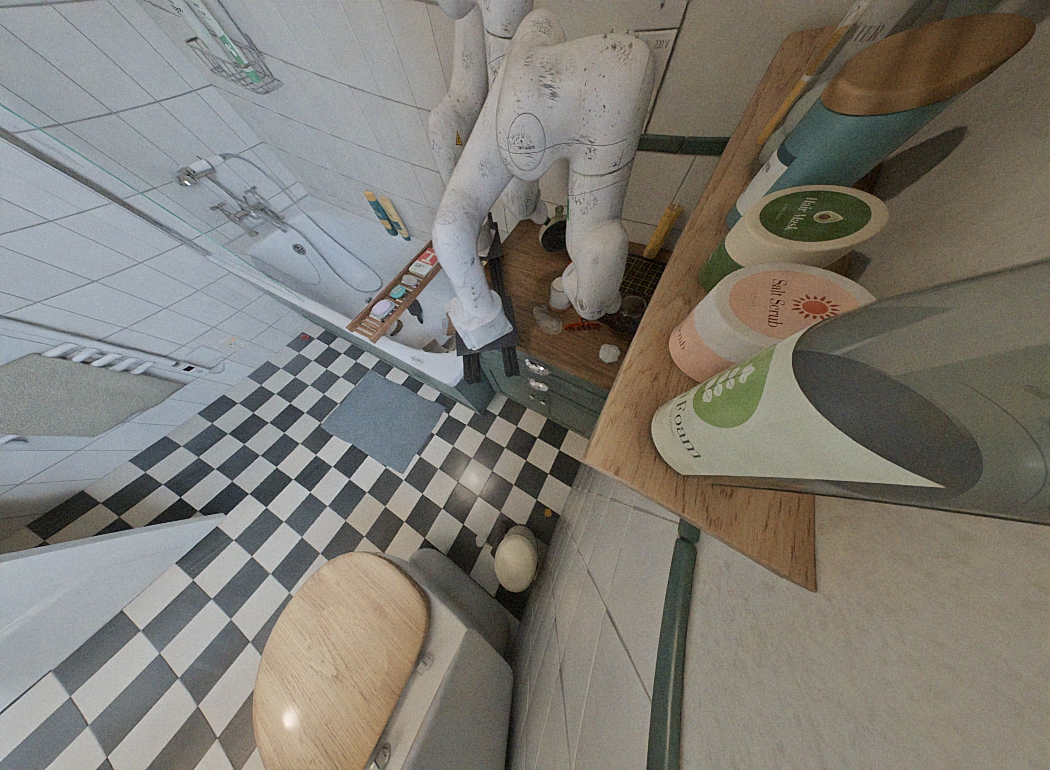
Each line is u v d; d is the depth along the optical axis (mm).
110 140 1179
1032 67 244
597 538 528
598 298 394
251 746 1043
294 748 696
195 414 1641
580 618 450
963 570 131
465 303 512
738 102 516
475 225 415
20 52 1069
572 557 659
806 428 91
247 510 1368
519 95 238
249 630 1166
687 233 303
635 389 224
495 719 583
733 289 182
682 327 218
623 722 266
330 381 1671
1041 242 170
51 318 1231
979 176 218
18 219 1130
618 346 627
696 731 206
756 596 193
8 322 1149
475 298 497
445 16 629
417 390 1583
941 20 223
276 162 1487
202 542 1329
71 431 1320
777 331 165
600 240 321
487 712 584
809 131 231
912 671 133
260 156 1439
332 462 1430
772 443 103
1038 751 113
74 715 1151
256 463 1471
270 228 1491
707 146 561
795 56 421
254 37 968
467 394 1152
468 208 405
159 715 1112
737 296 179
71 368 1244
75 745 1120
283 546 1278
